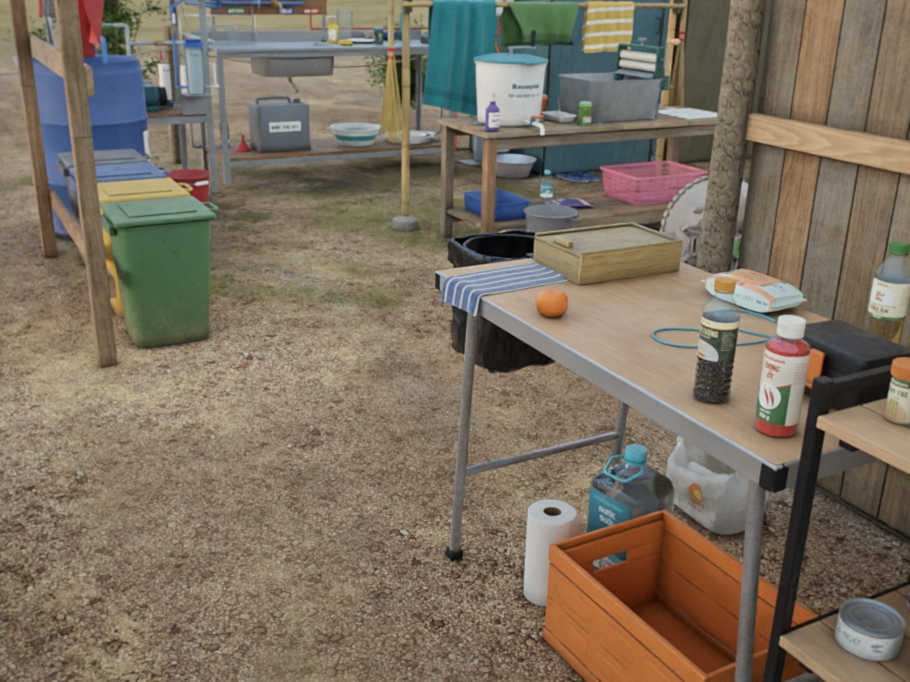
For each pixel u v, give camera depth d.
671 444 3.090
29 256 4.892
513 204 5.108
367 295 4.432
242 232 5.429
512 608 2.274
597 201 5.614
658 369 1.685
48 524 2.567
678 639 2.165
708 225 2.898
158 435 3.067
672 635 2.178
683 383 1.630
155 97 6.078
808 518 1.365
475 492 2.777
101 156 4.655
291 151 6.851
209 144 6.215
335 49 6.621
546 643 2.158
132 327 3.756
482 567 2.428
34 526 2.557
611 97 5.183
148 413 3.215
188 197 3.908
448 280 2.144
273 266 4.827
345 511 2.663
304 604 2.270
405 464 2.924
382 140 7.382
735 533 2.604
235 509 2.660
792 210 2.728
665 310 1.984
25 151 7.586
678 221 4.433
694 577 2.167
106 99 4.973
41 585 2.316
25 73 4.563
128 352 3.715
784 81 2.684
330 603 2.276
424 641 2.155
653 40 7.226
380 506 2.692
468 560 2.455
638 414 3.296
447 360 3.714
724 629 2.107
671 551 2.225
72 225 4.173
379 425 3.171
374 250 5.144
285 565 2.416
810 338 1.568
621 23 5.786
